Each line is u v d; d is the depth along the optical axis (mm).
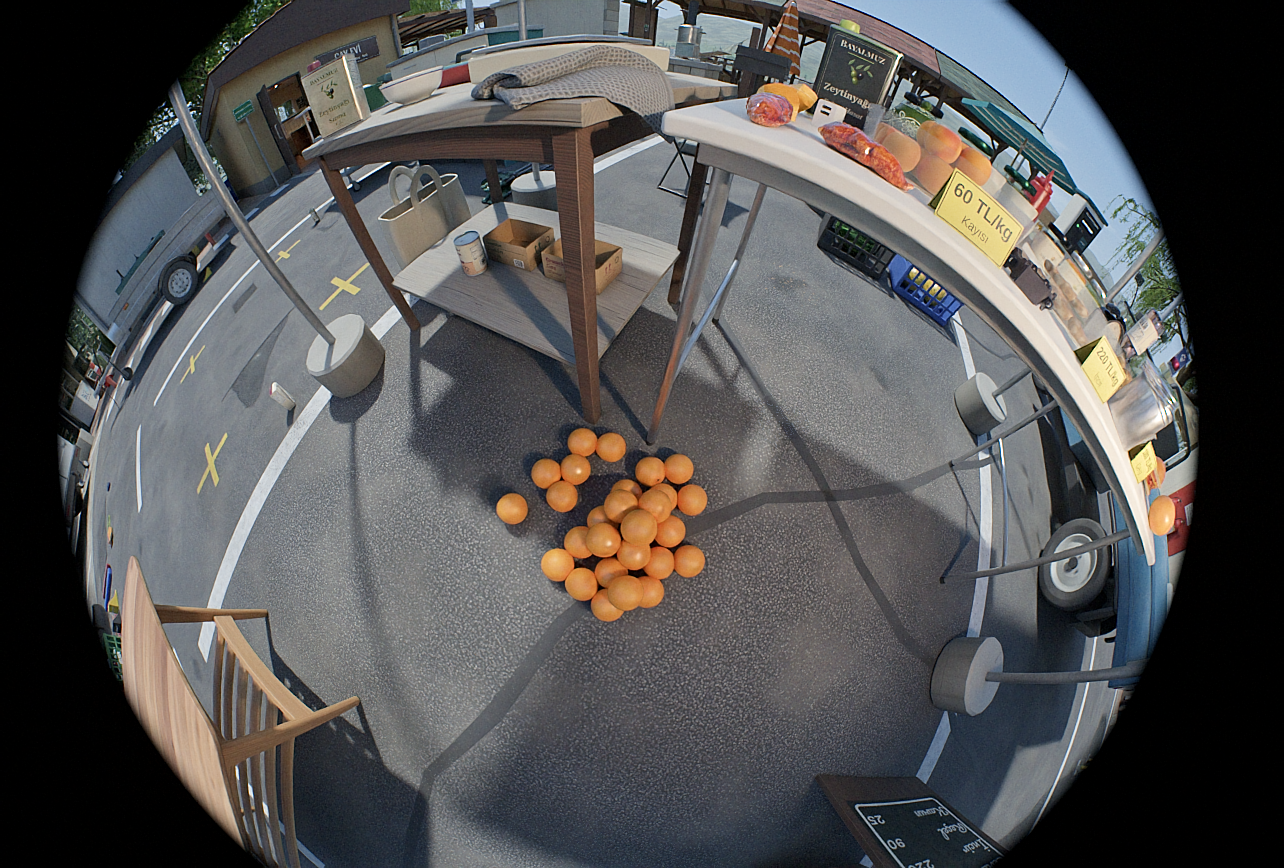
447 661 565
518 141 273
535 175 1184
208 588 451
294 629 508
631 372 933
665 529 677
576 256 391
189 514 540
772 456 841
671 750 505
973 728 392
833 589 683
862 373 1005
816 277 1240
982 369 1141
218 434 724
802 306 1131
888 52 152
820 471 826
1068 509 769
